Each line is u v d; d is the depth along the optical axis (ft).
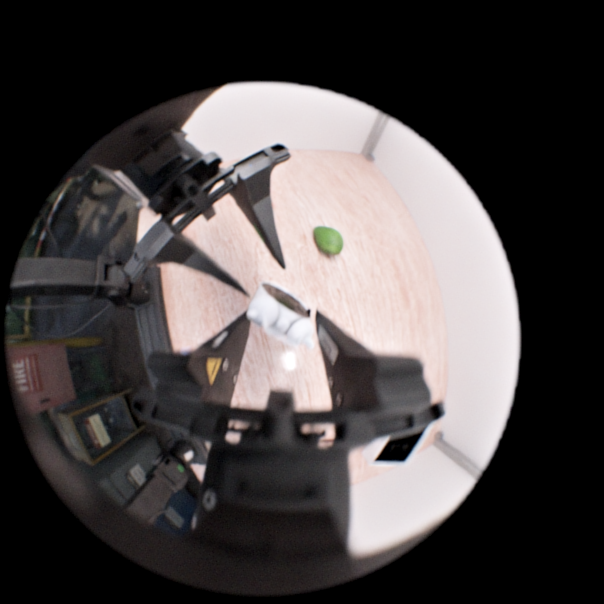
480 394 0.471
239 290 0.389
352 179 0.928
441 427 0.935
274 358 1.097
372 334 1.021
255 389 1.121
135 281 0.324
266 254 1.061
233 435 1.161
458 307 0.725
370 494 0.877
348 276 1.015
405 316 0.980
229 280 0.365
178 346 1.160
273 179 1.008
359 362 0.194
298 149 0.940
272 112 0.446
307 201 1.000
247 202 0.278
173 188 0.198
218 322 1.119
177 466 0.764
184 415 0.222
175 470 0.725
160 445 4.424
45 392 1.372
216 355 0.253
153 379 1.114
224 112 0.396
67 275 0.371
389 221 0.931
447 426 0.843
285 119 0.533
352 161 0.895
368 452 0.992
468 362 0.659
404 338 0.991
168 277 1.140
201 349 0.265
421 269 0.928
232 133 0.668
